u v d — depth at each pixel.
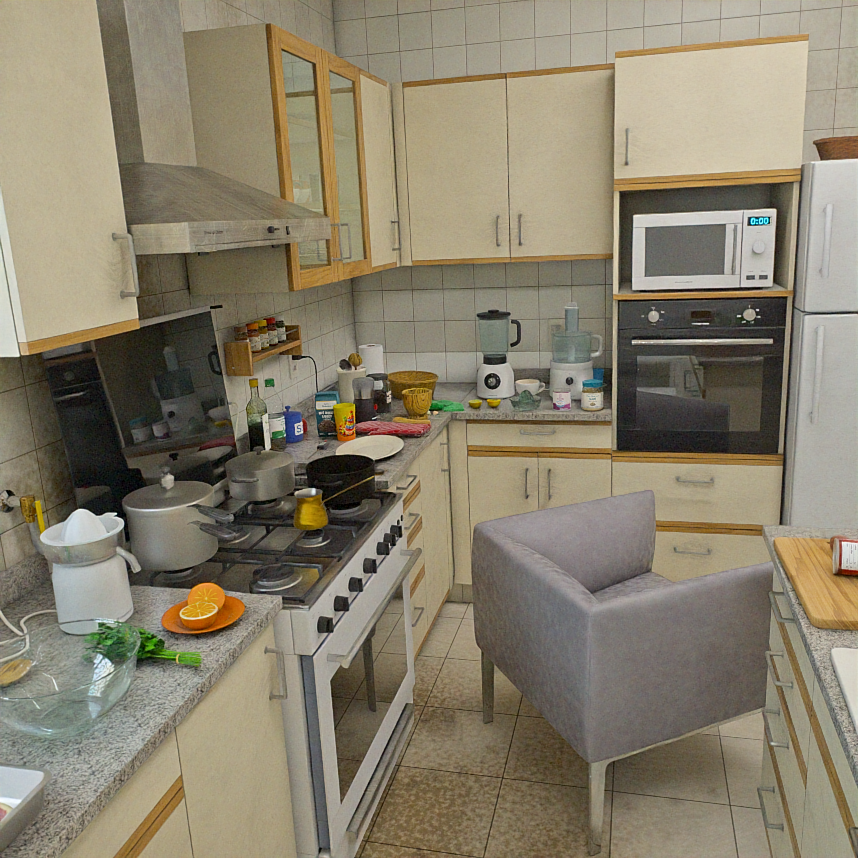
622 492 3.297
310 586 1.894
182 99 2.044
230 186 2.080
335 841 1.952
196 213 1.694
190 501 1.893
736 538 3.233
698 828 2.268
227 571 1.999
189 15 2.500
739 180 2.911
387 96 3.307
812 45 3.253
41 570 1.878
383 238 3.281
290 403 3.271
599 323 3.721
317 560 2.039
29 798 1.090
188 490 1.940
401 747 2.538
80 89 1.495
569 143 3.233
